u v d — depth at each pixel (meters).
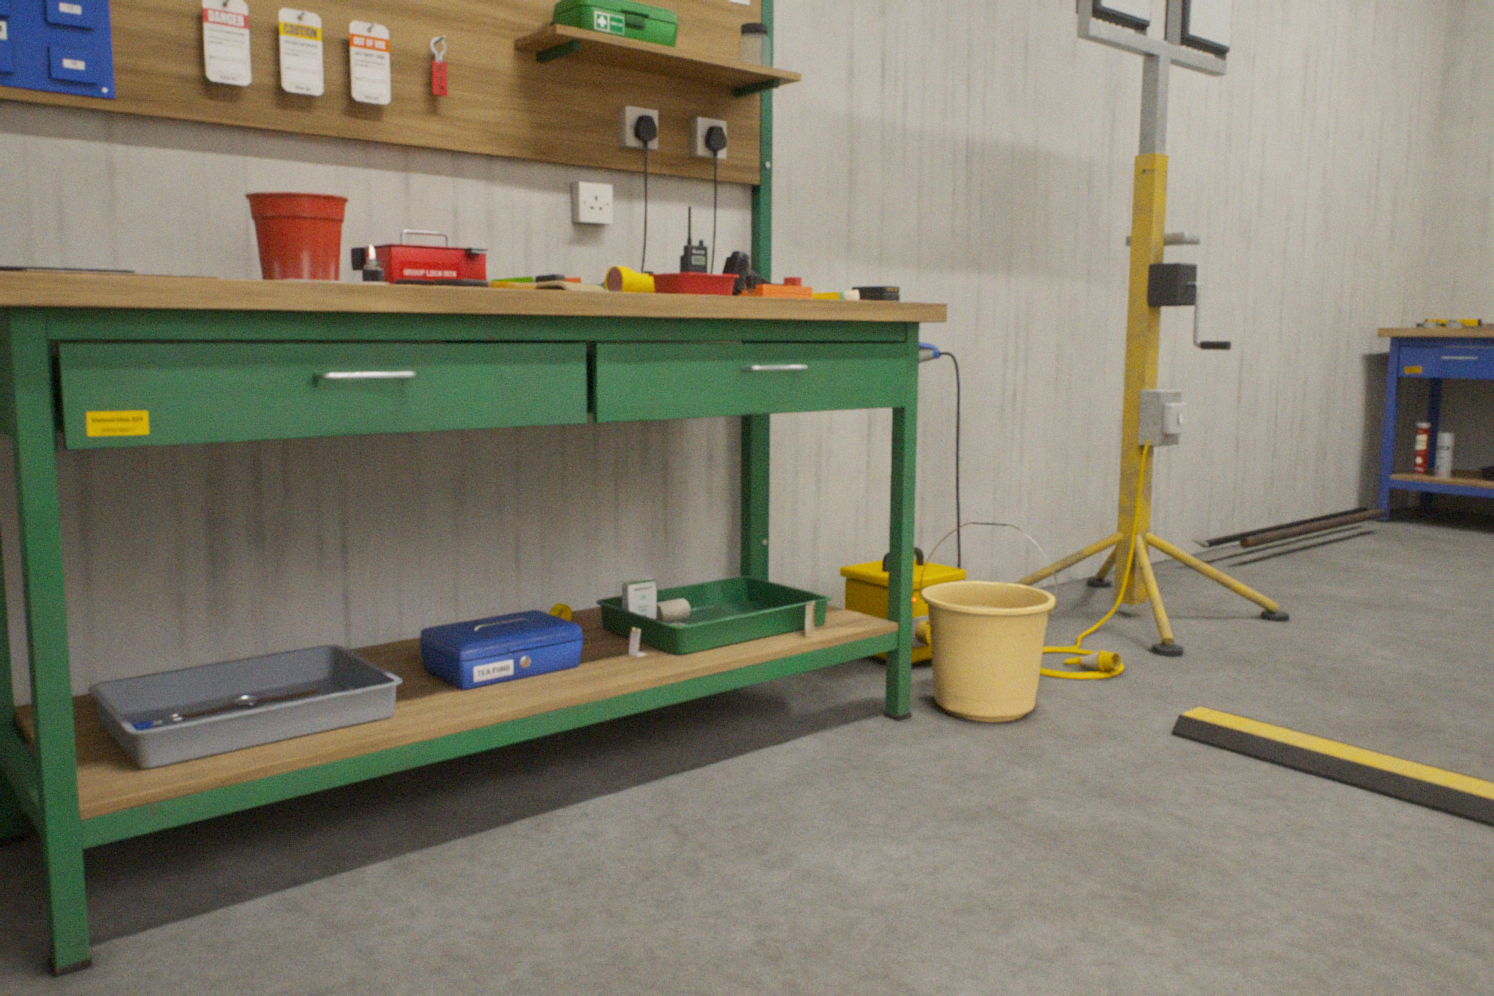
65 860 1.507
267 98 2.131
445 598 2.500
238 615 2.226
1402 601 3.725
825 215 3.099
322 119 2.198
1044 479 3.848
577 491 2.687
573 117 2.541
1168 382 4.281
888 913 1.694
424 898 1.730
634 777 2.207
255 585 2.241
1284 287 4.781
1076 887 1.778
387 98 2.250
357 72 2.208
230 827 1.973
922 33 3.267
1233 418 4.618
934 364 3.440
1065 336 3.844
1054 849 1.909
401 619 2.440
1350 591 3.867
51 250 1.968
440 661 2.063
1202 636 3.273
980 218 3.507
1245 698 2.713
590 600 2.741
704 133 2.728
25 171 1.933
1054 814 2.048
